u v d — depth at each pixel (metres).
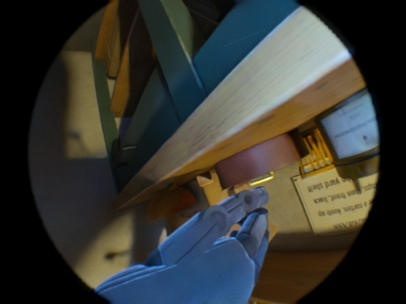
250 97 0.083
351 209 0.414
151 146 0.262
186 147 0.135
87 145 0.595
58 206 0.460
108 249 0.503
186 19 0.190
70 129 0.574
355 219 0.403
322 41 0.053
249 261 0.093
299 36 0.060
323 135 0.166
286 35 0.064
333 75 0.060
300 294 0.342
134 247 0.556
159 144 0.238
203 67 0.146
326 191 0.470
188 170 0.187
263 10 0.094
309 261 0.470
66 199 0.484
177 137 0.143
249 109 0.085
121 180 0.476
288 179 0.569
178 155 0.146
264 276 0.503
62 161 0.518
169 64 0.179
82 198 0.518
